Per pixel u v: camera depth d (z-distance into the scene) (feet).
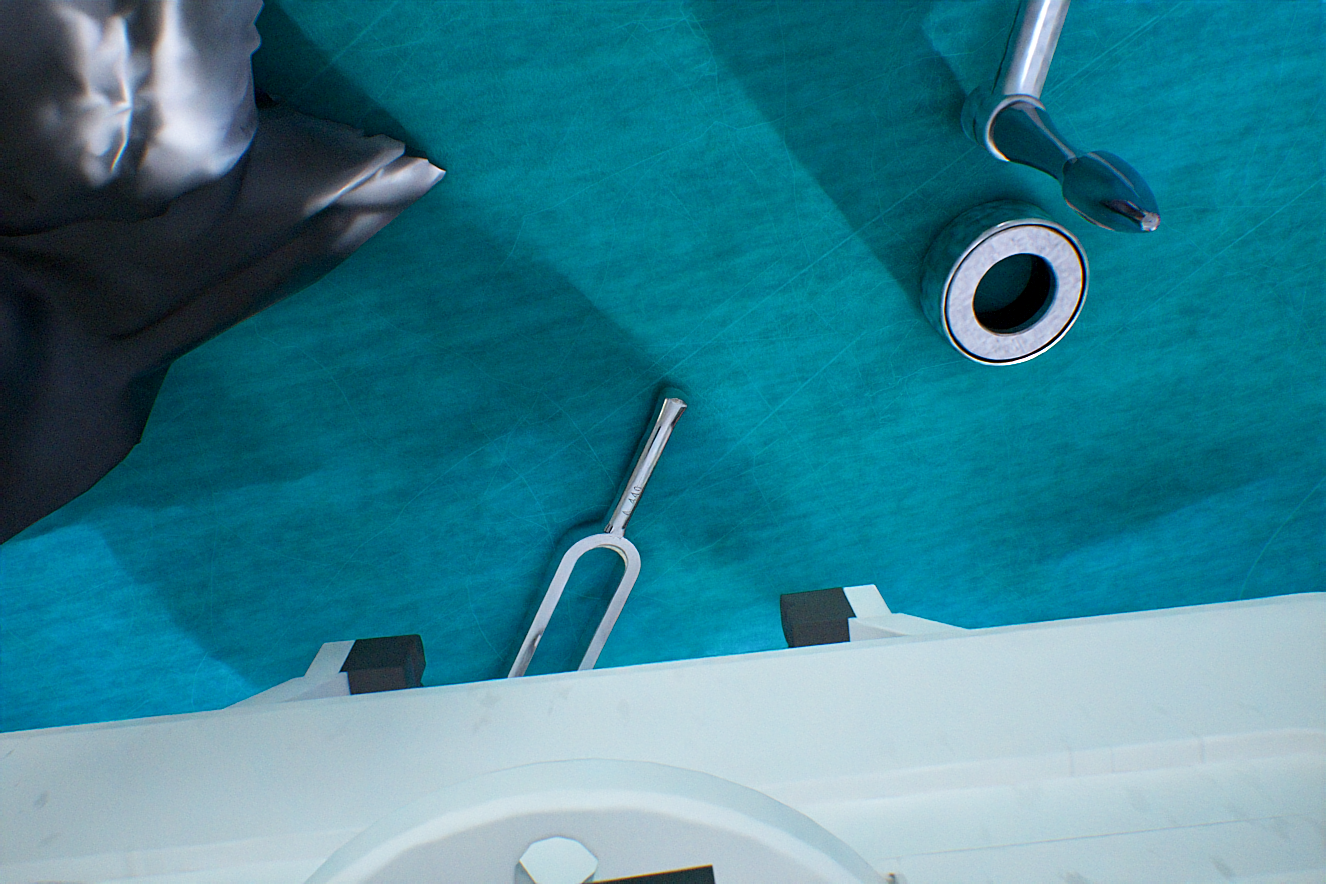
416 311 0.847
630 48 0.798
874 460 0.971
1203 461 1.034
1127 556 1.063
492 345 0.868
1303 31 0.883
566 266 0.853
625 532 0.935
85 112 0.603
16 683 0.911
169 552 0.889
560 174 0.825
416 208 0.816
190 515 0.880
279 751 0.509
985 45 0.842
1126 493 1.033
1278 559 1.097
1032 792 0.440
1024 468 1.002
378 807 0.459
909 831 0.424
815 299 0.900
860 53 0.828
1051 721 0.468
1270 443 1.039
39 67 0.581
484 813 0.354
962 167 0.878
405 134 0.794
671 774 0.368
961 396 0.960
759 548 0.986
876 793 0.446
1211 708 0.465
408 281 0.837
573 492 0.931
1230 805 0.419
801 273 0.889
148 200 0.663
